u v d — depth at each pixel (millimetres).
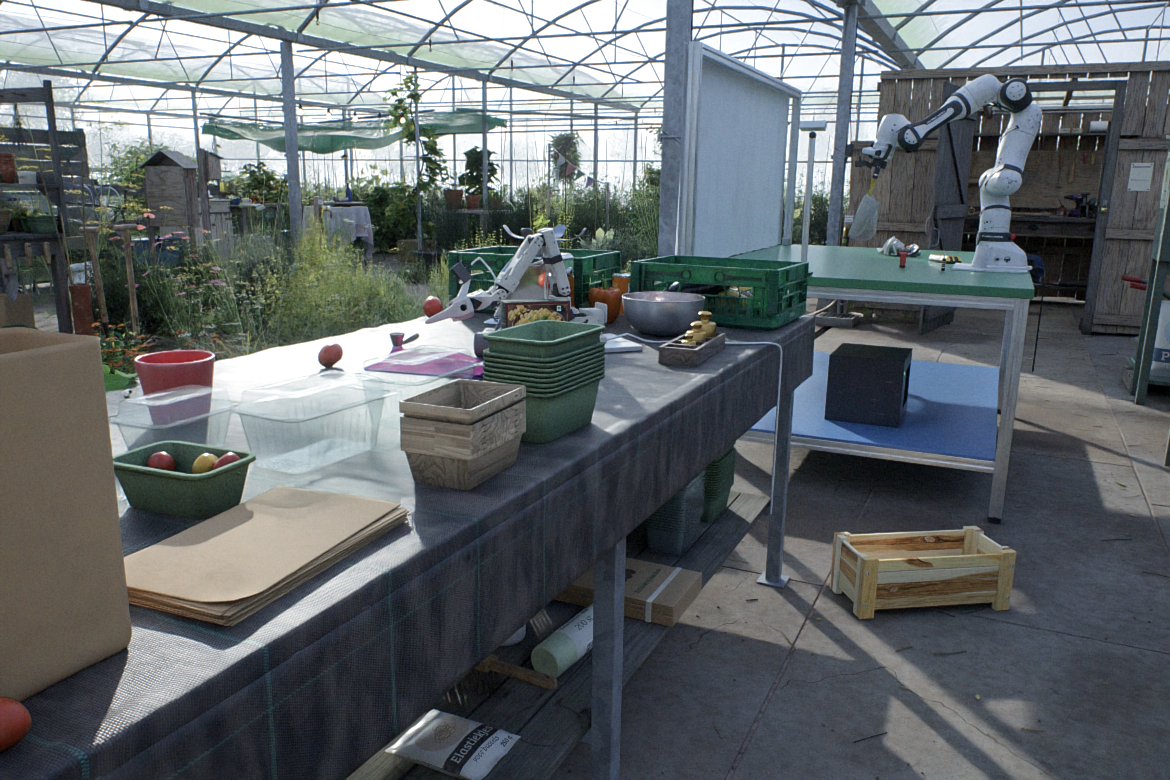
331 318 5165
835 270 3473
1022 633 2369
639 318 2116
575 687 1622
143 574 781
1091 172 9130
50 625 628
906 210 7727
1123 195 7032
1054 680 2144
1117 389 5318
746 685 2101
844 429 3439
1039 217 8891
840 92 7576
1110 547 2952
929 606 2515
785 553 2861
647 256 9333
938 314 7207
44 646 626
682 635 2330
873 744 1886
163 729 612
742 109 4041
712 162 3714
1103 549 2934
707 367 1790
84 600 651
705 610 2469
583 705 1566
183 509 949
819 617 2439
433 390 1114
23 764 549
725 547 2261
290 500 964
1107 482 3612
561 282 1904
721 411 1768
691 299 2237
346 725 795
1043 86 7113
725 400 1786
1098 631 2387
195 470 985
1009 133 3483
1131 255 7090
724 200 3939
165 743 615
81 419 631
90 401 635
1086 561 2837
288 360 1793
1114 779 1786
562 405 1259
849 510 3252
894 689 2094
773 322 2231
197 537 861
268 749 708
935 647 2289
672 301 2268
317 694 754
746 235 4312
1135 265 7092
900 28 9122
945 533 2619
